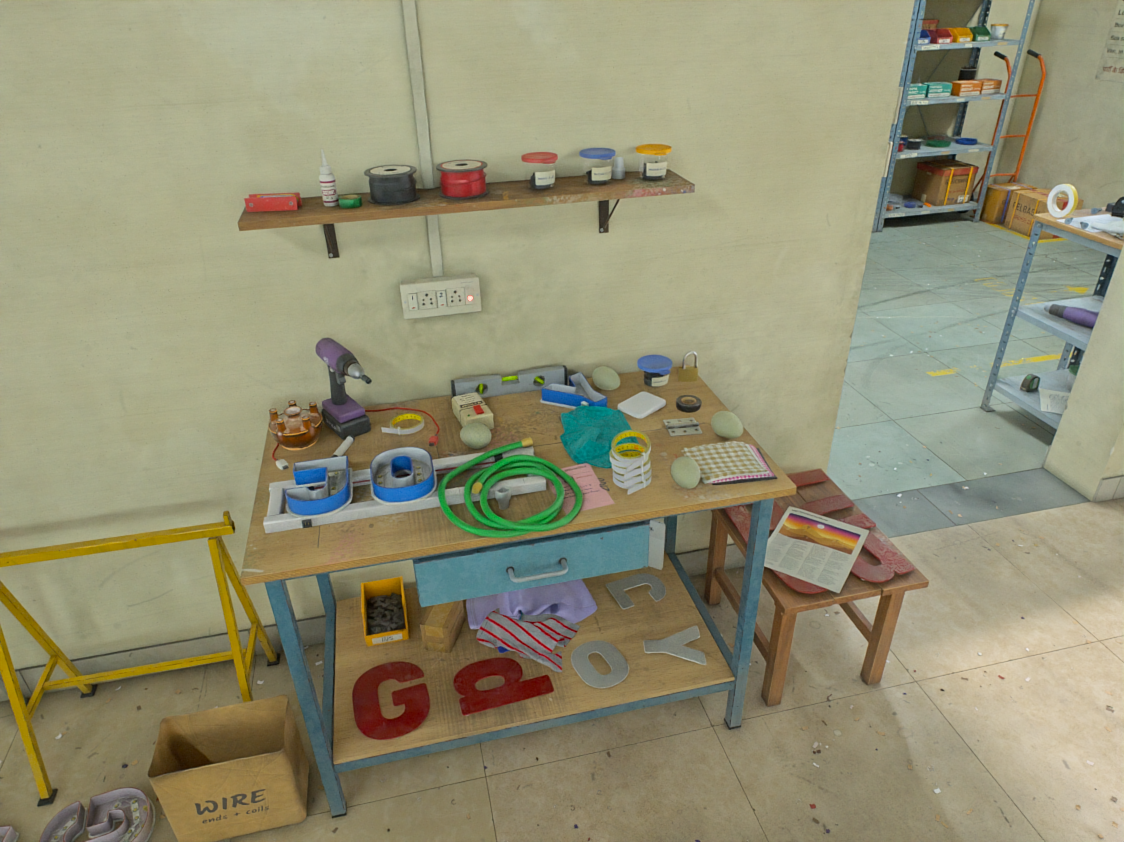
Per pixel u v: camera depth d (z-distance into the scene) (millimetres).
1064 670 2136
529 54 1634
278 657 2241
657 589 2160
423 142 1664
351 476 1606
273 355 1833
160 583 2075
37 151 1518
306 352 1847
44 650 2096
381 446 1763
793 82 1792
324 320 1819
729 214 1919
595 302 1955
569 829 1775
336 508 1507
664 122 1770
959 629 2277
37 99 1476
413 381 1949
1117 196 5186
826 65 1790
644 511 1526
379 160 1671
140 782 1908
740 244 1967
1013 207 5610
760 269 2016
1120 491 2794
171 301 1718
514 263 1855
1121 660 2163
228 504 2003
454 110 1655
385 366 1912
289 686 2156
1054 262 5018
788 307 2094
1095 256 5099
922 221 5890
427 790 1869
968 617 2318
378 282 1803
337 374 1744
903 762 1903
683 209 1885
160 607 2113
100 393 1784
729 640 2263
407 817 1810
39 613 2036
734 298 2042
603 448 1693
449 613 1991
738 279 2016
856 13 1747
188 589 2104
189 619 2154
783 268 2030
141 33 1462
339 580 2206
